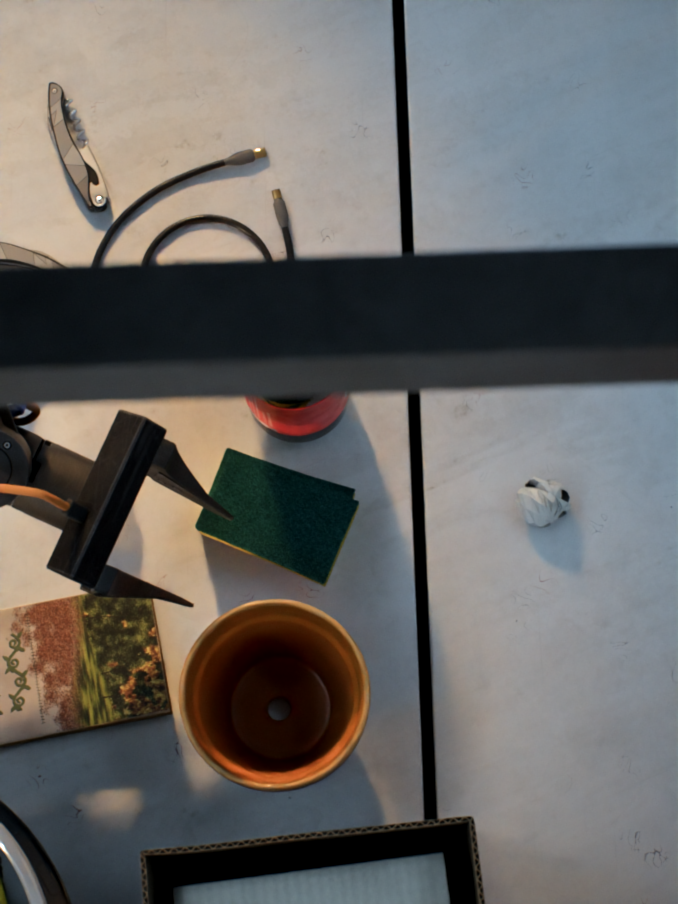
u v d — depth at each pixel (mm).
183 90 1797
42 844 1661
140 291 601
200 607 1700
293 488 1673
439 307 599
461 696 1682
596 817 1659
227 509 1670
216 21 1810
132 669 1667
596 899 1646
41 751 1677
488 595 1699
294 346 559
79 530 1471
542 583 1700
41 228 1772
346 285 600
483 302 599
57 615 1681
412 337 597
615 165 1777
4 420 1513
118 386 580
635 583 1699
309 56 1802
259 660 1675
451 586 1701
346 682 1609
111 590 1530
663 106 1787
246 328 598
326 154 1783
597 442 1725
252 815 1664
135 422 1480
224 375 573
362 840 1586
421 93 1793
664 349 561
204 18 1811
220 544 1711
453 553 1707
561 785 1665
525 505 1691
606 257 601
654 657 1686
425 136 1785
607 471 1720
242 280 601
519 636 1691
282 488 1673
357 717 1578
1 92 1799
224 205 1774
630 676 1683
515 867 1652
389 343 559
